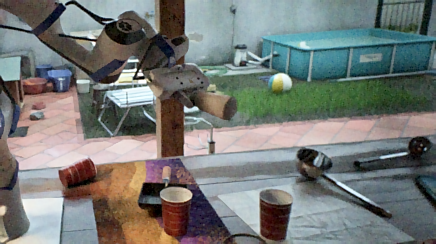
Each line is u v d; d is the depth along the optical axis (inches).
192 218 51.19
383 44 223.52
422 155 63.41
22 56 256.77
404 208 50.30
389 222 47.83
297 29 275.00
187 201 46.15
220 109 37.93
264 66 267.33
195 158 67.66
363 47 224.21
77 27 265.77
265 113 175.50
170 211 46.55
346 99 184.20
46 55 269.99
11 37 265.12
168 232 47.85
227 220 50.32
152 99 166.44
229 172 62.22
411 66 229.24
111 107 189.47
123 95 175.11
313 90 199.98
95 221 51.98
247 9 268.96
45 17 41.23
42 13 40.83
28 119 194.96
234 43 275.25
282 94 204.12
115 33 40.63
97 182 61.84
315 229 47.42
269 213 44.88
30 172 66.69
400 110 174.06
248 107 186.60
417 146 64.44
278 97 193.90
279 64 251.15
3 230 47.82
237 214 51.40
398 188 54.82
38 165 145.19
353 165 61.77
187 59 276.59
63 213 54.32
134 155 147.95
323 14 273.02
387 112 172.07
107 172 64.81
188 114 184.91
